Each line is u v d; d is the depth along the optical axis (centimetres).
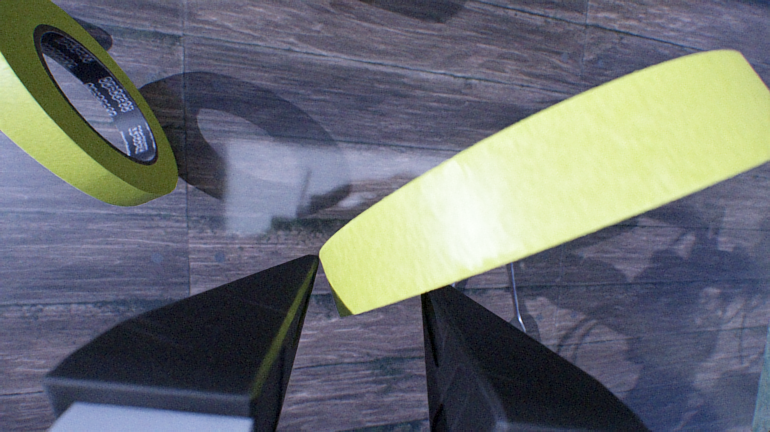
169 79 23.9
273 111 25.9
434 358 7.6
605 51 33.1
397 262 5.4
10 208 22.4
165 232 24.9
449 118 29.7
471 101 30.0
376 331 30.2
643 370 39.4
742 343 43.5
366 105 27.7
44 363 23.9
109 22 22.7
